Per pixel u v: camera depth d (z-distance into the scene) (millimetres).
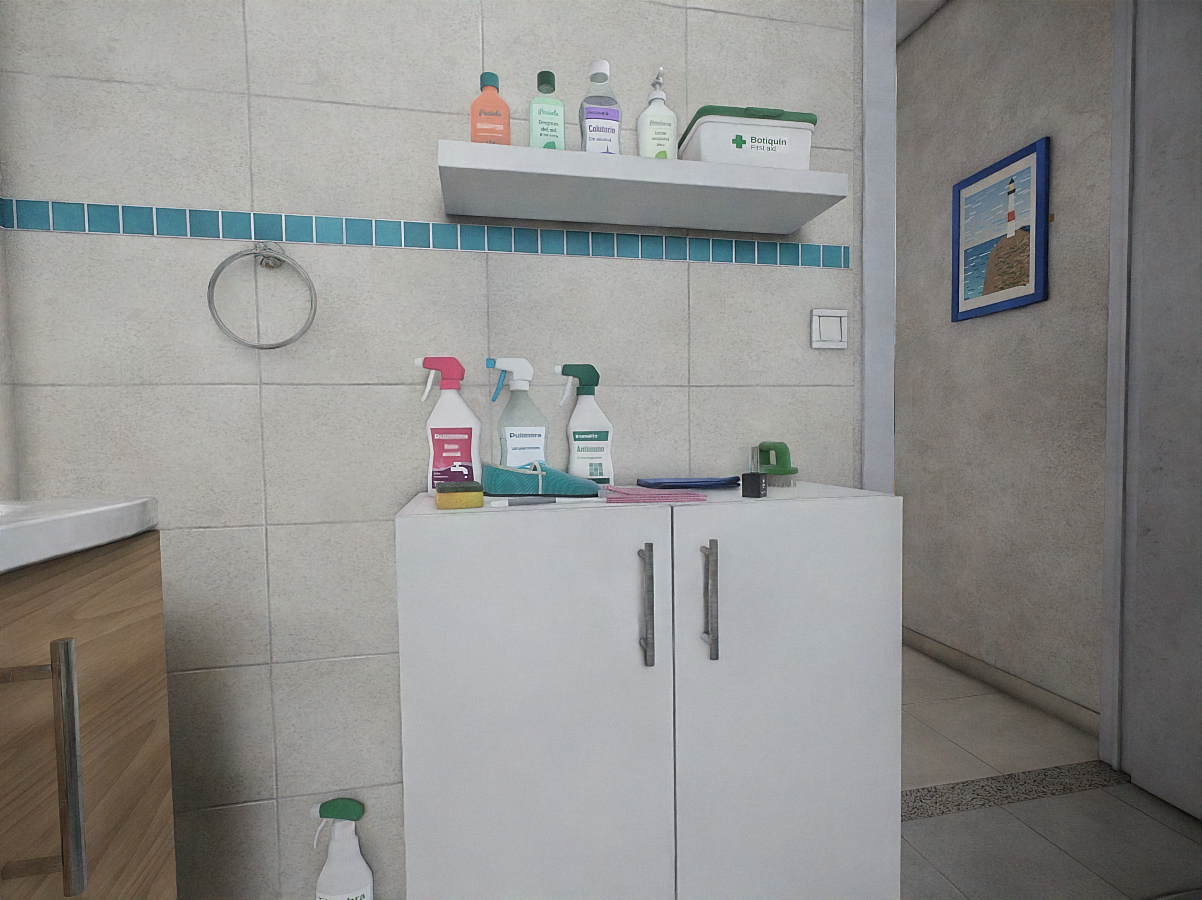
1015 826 1318
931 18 2243
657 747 842
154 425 995
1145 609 1418
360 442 1064
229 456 1020
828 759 900
